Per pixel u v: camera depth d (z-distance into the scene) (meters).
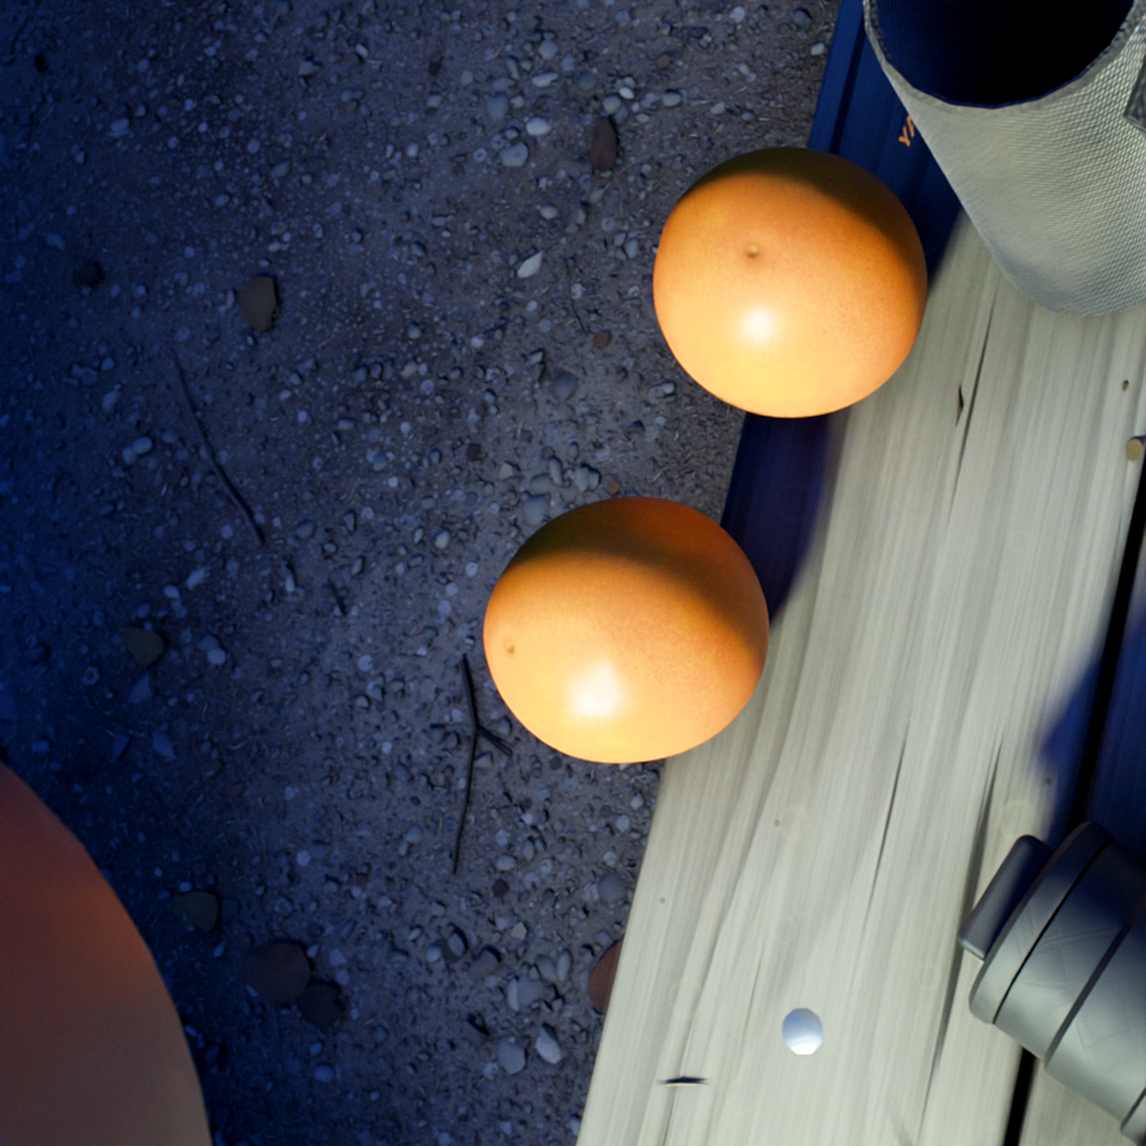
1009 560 0.413
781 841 0.420
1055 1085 0.387
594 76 1.415
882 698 0.418
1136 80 0.287
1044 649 0.406
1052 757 0.401
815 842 0.417
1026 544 0.412
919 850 0.408
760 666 0.396
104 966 0.090
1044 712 0.403
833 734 0.420
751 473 0.441
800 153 0.380
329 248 1.481
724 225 0.369
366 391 1.439
